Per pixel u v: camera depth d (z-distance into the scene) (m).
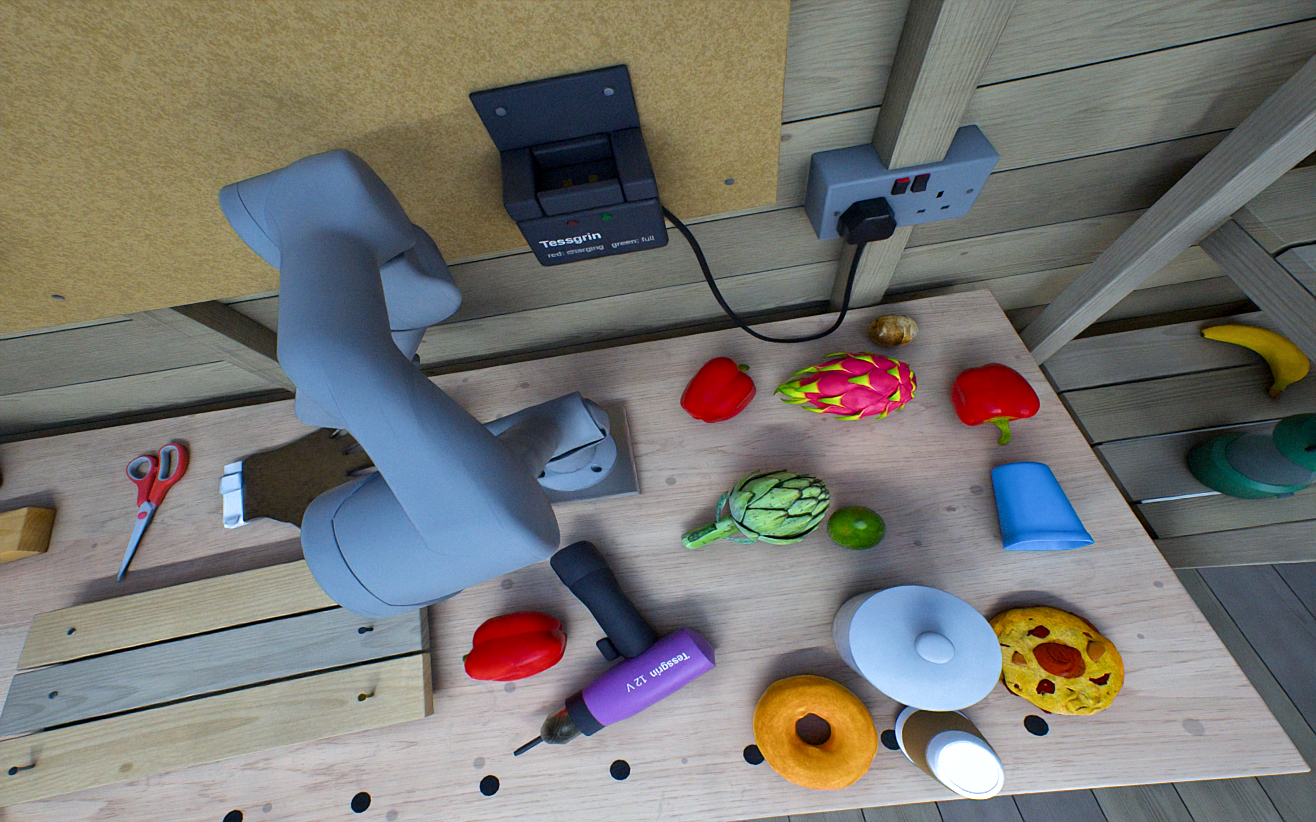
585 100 0.374
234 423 0.778
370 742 0.562
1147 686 0.504
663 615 0.585
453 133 0.393
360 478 0.218
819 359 0.708
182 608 0.618
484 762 0.541
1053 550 0.567
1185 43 0.469
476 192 0.448
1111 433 0.846
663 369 0.731
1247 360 0.875
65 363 0.717
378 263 0.286
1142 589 0.541
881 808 1.167
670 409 0.701
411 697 0.543
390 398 0.197
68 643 0.616
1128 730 0.491
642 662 0.522
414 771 0.545
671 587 0.597
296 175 0.279
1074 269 0.803
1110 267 0.667
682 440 0.679
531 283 0.673
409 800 0.534
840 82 0.458
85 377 0.754
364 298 0.234
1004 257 0.748
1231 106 0.543
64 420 0.868
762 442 0.664
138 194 0.412
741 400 0.637
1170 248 0.611
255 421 0.775
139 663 0.595
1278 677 1.193
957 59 0.405
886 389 0.594
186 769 0.574
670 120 0.405
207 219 0.441
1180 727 0.489
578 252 0.434
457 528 0.194
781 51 0.364
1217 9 0.445
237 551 0.683
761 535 0.552
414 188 0.436
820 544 0.599
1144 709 0.497
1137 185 0.637
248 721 0.553
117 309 0.534
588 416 0.545
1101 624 0.531
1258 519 0.766
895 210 0.547
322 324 0.210
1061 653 0.499
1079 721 0.498
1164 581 0.542
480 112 0.373
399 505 0.199
